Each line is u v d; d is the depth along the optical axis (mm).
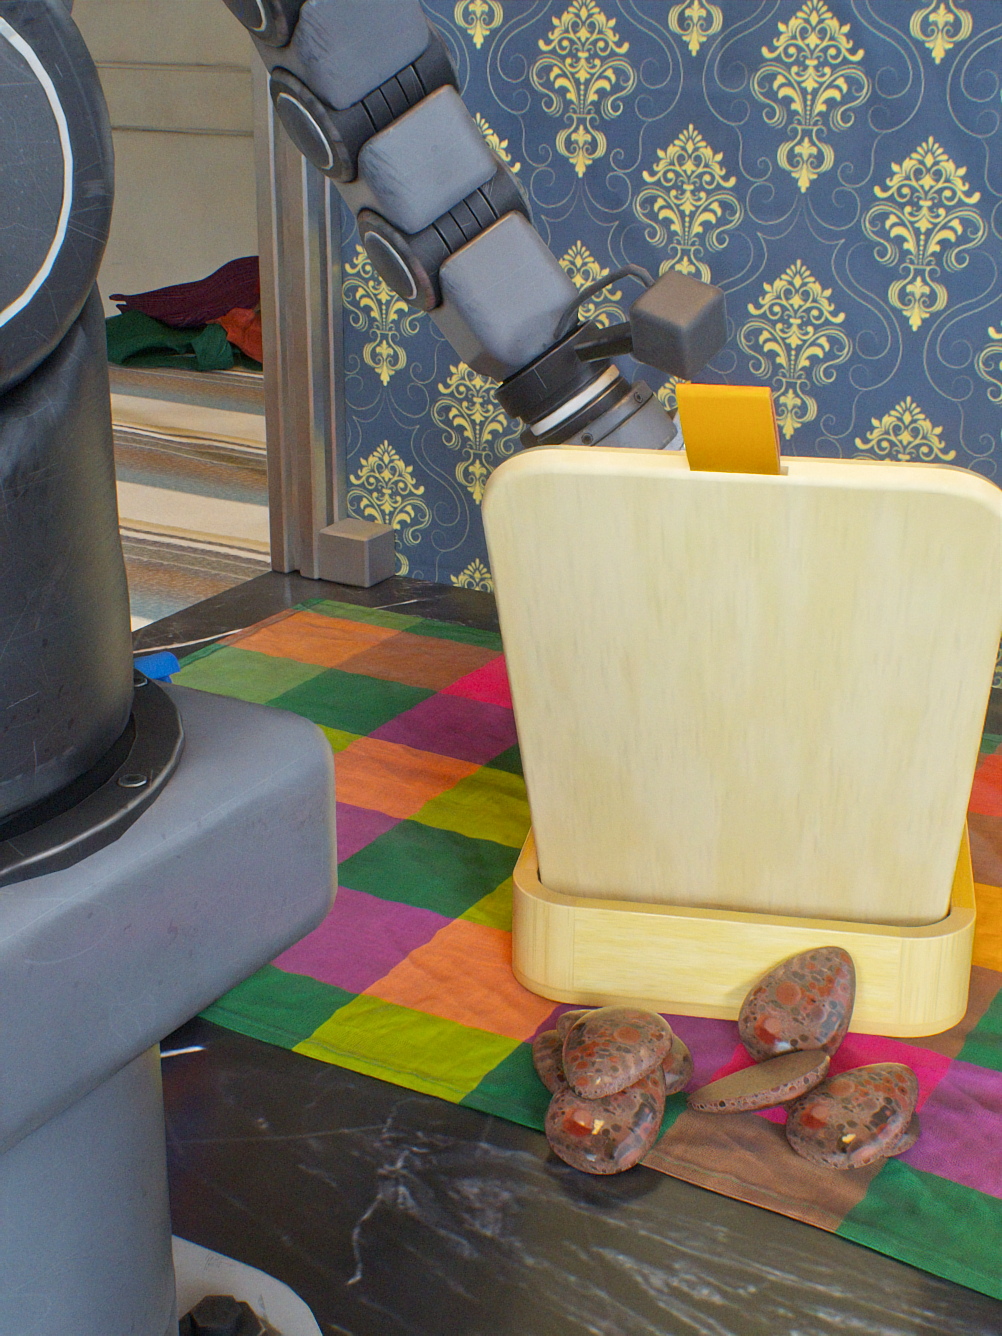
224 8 4265
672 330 606
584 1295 457
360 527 967
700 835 554
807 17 789
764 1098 506
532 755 532
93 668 271
